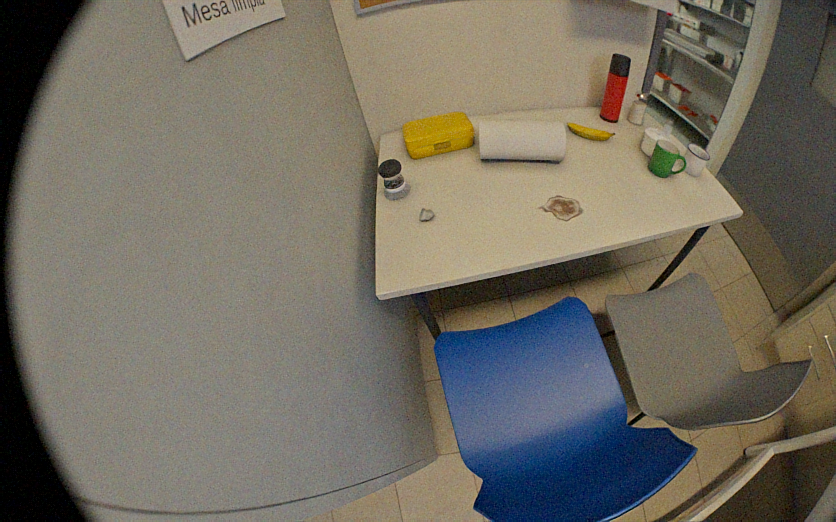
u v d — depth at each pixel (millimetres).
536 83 870
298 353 288
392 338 740
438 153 798
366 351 521
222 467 116
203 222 170
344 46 645
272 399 214
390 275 571
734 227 1342
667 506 656
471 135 771
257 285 240
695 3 1418
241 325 202
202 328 152
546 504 350
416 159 799
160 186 120
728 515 494
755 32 609
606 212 621
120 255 82
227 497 104
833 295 437
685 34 1833
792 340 686
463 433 617
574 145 789
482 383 700
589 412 621
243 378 184
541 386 688
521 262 562
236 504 108
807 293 823
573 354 717
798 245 805
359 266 599
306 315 331
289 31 317
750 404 356
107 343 61
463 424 632
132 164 89
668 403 582
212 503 87
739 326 1054
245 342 201
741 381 501
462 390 686
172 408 97
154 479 54
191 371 127
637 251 1418
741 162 1148
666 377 637
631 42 725
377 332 623
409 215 665
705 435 798
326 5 487
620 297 802
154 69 87
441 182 725
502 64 797
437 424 1029
